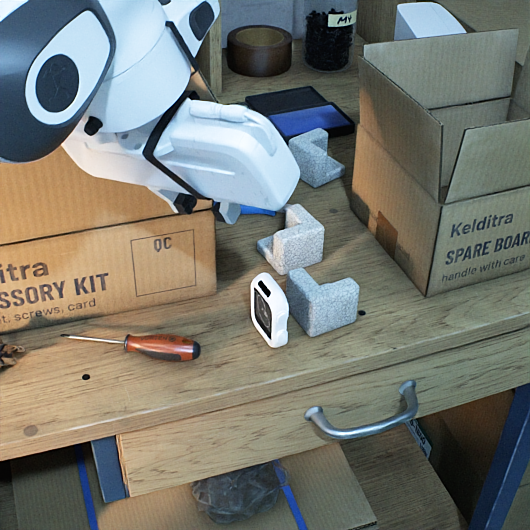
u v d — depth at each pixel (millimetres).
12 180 704
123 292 831
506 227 860
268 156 555
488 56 956
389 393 892
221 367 789
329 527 1298
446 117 982
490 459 1373
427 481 1463
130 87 510
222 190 596
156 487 848
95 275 806
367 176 945
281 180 571
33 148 434
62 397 750
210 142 549
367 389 873
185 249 823
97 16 441
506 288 894
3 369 776
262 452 874
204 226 814
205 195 615
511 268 906
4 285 777
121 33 485
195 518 1307
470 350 899
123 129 537
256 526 1298
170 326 833
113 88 507
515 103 998
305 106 1194
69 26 422
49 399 747
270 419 844
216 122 549
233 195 595
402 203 877
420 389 909
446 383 921
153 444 803
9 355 763
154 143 570
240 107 531
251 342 818
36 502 1316
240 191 586
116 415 735
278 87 1280
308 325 817
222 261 921
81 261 790
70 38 425
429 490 1447
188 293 860
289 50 1313
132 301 842
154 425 756
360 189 970
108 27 453
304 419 865
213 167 579
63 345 806
